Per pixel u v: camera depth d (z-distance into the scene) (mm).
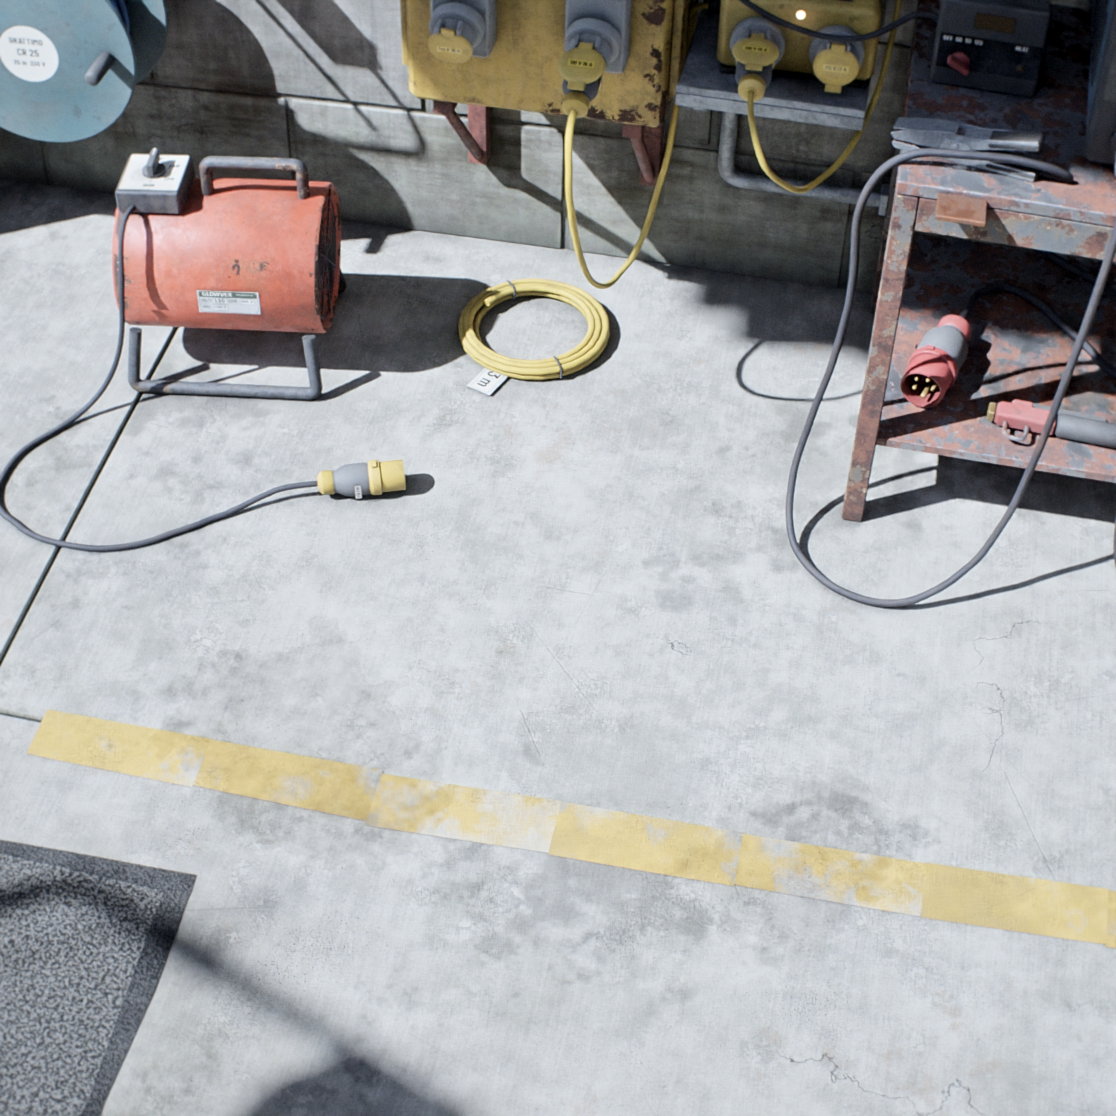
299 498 2672
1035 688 2455
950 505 2686
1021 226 2246
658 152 2861
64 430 2762
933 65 2371
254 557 2593
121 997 2113
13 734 2372
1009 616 2542
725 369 2878
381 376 2853
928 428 2565
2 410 2791
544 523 2647
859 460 2573
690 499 2684
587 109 2363
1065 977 2153
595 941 2183
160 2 2770
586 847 2273
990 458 2535
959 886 2239
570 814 2306
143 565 2579
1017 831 2297
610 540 2626
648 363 2884
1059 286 2789
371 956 2163
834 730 2403
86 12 2648
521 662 2473
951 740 2394
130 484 2686
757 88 2352
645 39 2472
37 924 2177
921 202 2252
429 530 2634
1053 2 2571
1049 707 2433
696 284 3019
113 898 2206
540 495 2684
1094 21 2390
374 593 2551
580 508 2668
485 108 2866
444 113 2646
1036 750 2384
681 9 2462
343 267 3035
